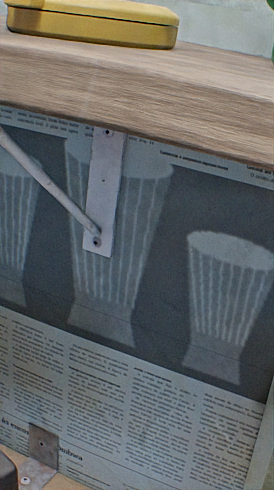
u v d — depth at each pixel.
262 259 0.341
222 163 0.326
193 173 0.333
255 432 0.391
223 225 0.340
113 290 0.384
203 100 0.143
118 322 0.393
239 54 0.272
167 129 0.149
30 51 0.154
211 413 0.397
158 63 0.154
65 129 0.350
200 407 0.398
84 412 0.437
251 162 0.146
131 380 0.409
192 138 0.148
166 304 0.374
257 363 0.369
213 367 0.382
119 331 0.396
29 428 0.465
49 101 0.157
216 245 0.347
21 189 0.378
